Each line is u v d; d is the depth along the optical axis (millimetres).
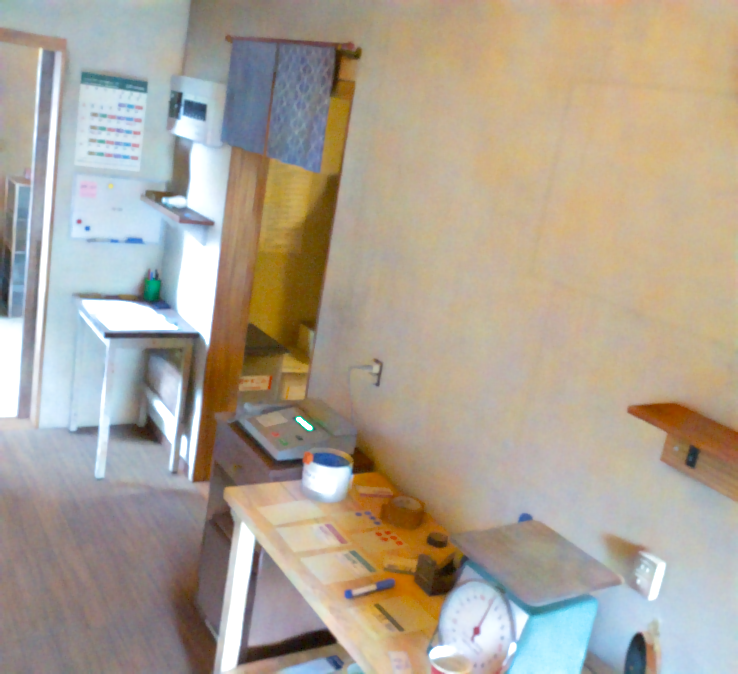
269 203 4618
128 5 3968
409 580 2083
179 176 4218
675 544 1743
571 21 1994
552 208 2044
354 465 2651
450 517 2372
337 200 2908
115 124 4096
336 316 2909
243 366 4259
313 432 2631
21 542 3339
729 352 1641
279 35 3289
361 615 1907
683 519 1727
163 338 3863
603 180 1910
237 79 3480
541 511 2070
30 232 4185
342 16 2885
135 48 4040
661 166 1777
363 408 2760
